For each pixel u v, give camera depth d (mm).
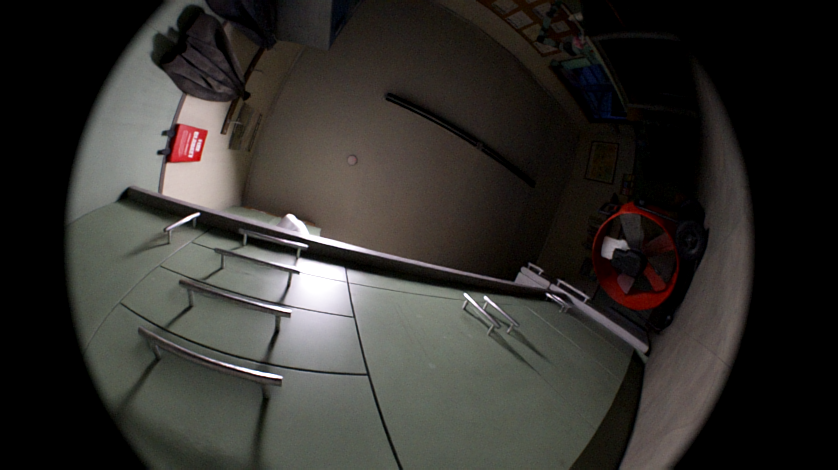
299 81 1487
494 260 3107
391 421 205
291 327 297
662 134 1200
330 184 1980
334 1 522
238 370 144
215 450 67
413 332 421
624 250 825
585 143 2845
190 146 577
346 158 1946
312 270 507
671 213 1189
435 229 2563
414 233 2484
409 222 2415
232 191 1364
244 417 125
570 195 3134
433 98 1998
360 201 2146
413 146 2130
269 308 258
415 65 1788
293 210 1929
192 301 205
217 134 827
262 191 1746
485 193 2642
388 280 632
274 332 268
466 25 1705
